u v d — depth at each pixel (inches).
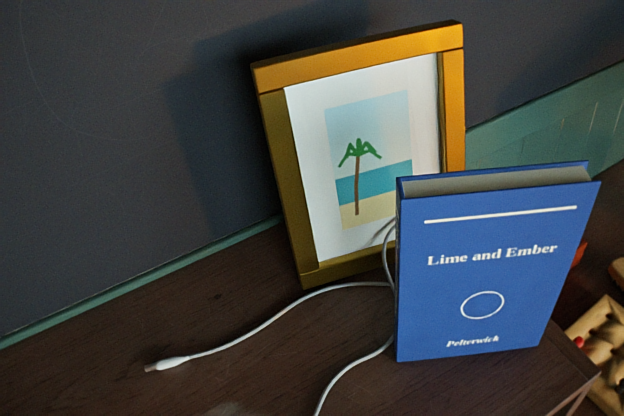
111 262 20.23
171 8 15.48
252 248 22.11
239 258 21.78
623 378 23.56
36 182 16.59
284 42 18.19
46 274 18.95
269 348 18.42
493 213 12.39
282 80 15.47
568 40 25.97
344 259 19.84
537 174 12.31
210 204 21.00
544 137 30.28
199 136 18.84
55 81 14.97
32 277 18.69
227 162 20.16
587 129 32.50
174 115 17.82
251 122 19.59
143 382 17.84
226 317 19.62
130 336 19.39
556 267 13.96
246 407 16.79
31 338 19.69
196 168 19.61
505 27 23.07
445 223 12.60
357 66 15.84
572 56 26.98
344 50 15.46
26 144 15.64
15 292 18.67
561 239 13.13
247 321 19.39
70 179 17.21
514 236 12.99
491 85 25.04
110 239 19.55
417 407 16.10
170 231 20.80
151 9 15.18
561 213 12.43
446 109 17.43
